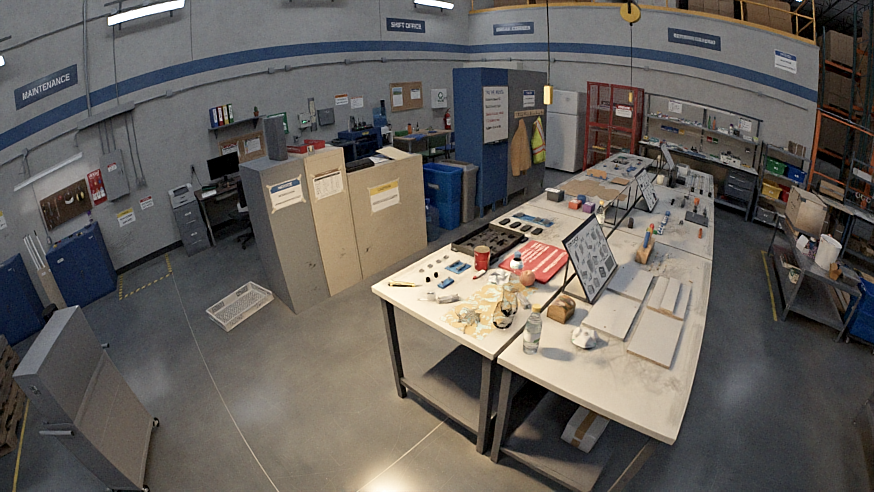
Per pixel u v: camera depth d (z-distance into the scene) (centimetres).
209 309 284.2
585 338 126.8
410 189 354.9
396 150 350.8
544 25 626.4
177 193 381.6
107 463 96.7
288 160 254.0
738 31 354.3
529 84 464.7
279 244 262.5
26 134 184.9
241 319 282.0
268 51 447.5
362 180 306.9
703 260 179.8
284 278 275.1
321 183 275.9
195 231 401.1
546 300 158.3
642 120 572.7
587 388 109.7
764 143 404.9
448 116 781.8
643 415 94.6
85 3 182.8
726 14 376.7
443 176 405.4
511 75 426.0
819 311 191.5
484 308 155.7
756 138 399.5
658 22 461.7
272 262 285.6
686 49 449.1
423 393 191.9
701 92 465.9
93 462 92.4
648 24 477.8
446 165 428.3
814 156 329.5
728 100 431.8
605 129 595.2
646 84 539.2
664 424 89.2
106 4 212.2
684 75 476.1
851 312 151.1
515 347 132.2
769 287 273.3
